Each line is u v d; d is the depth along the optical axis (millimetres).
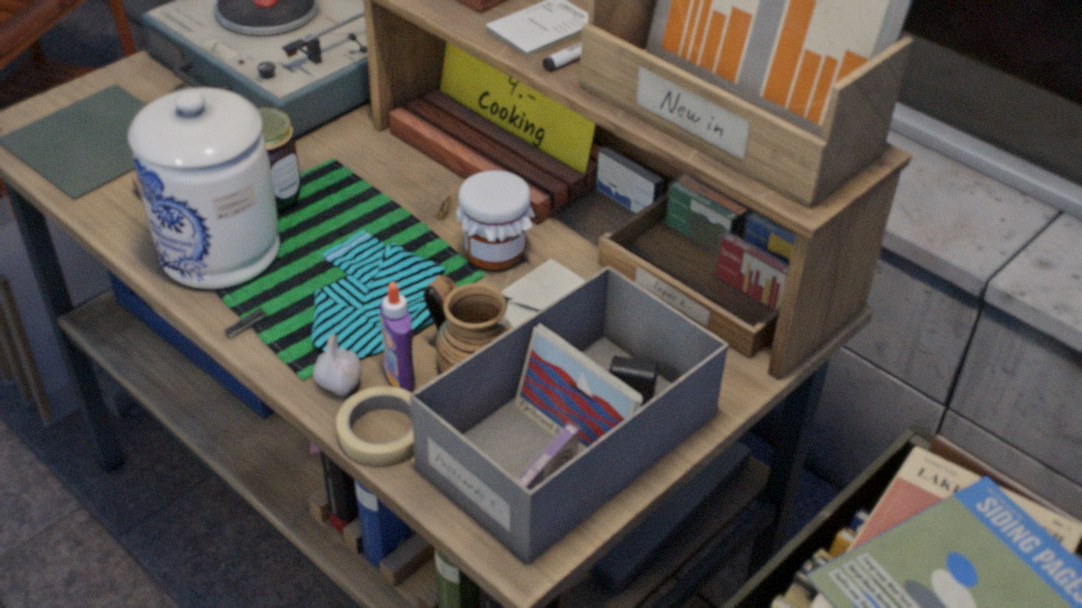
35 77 3175
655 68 1428
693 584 1752
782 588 1498
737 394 1495
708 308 1547
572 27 1625
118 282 2073
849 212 1408
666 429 1387
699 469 1435
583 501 1327
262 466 1870
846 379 2212
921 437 1581
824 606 1343
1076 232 1957
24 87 3129
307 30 1938
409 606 1695
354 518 1752
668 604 1727
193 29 1935
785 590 1518
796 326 1464
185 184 1488
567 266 1661
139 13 3550
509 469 1400
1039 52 2350
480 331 1435
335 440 1432
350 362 1463
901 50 1335
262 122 1660
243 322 1555
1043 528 1417
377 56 1795
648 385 1439
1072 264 1900
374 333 1551
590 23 1481
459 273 1640
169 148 1472
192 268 1579
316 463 1876
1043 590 1355
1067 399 1892
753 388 1503
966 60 2324
